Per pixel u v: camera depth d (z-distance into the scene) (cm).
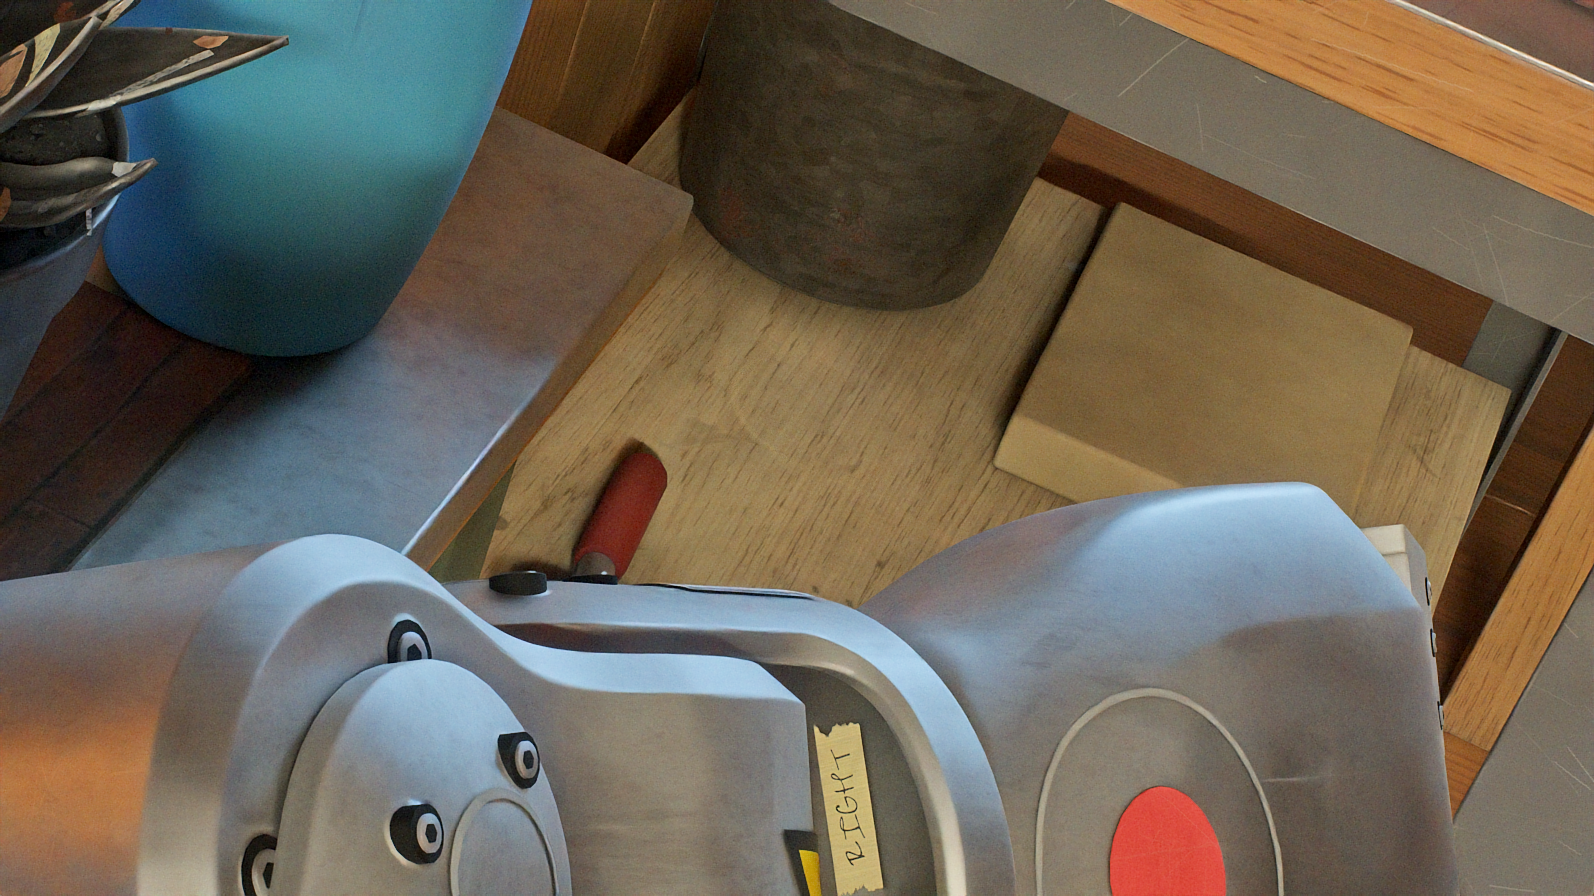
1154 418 168.0
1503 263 81.9
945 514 163.1
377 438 68.8
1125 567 36.8
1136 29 82.3
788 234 171.9
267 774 26.4
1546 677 86.3
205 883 25.7
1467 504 175.6
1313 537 39.1
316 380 69.7
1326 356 176.5
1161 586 37.0
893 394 169.5
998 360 174.2
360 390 69.9
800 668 35.8
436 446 69.1
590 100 180.3
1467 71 77.6
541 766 28.9
